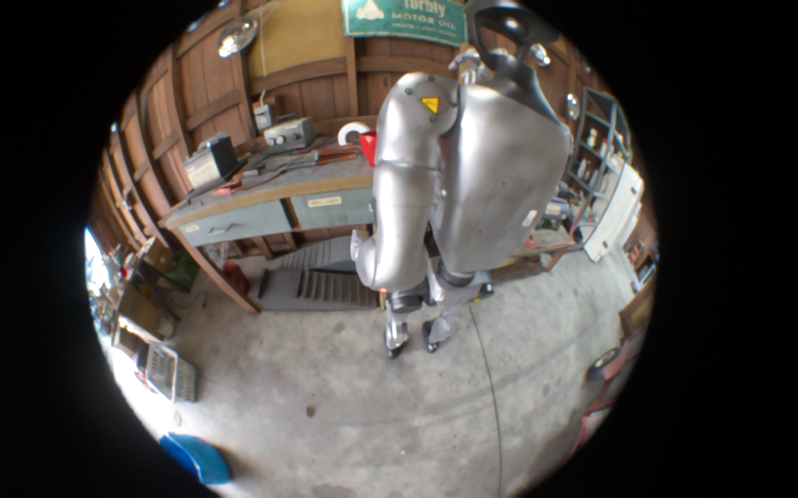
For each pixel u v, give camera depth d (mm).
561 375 572
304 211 526
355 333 1037
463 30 353
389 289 200
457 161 167
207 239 550
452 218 218
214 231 528
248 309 1058
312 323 1081
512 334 912
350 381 836
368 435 613
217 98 557
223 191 456
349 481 386
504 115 109
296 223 578
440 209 247
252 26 235
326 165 521
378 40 508
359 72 660
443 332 674
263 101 633
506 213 195
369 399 763
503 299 1103
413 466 450
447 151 183
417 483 354
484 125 123
